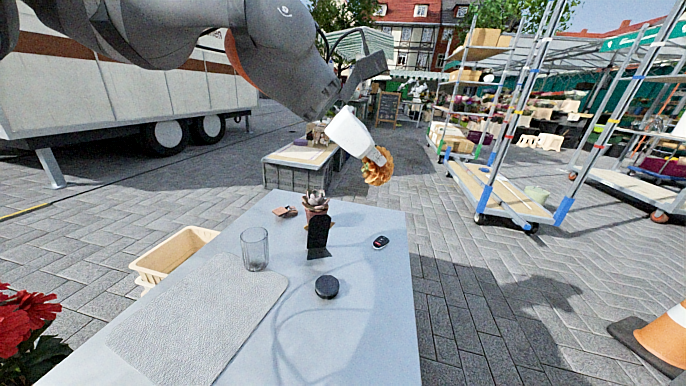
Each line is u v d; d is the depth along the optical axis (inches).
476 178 88.69
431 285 48.64
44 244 50.91
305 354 15.99
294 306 19.36
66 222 58.40
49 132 67.13
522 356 36.52
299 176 80.67
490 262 57.04
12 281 41.64
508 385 32.71
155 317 17.40
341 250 26.48
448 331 39.43
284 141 156.85
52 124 67.78
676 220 88.88
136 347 15.42
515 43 105.15
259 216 31.72
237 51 13.16
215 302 18.95
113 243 52.72
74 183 76.92
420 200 87.56
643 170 135.36
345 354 16.19
